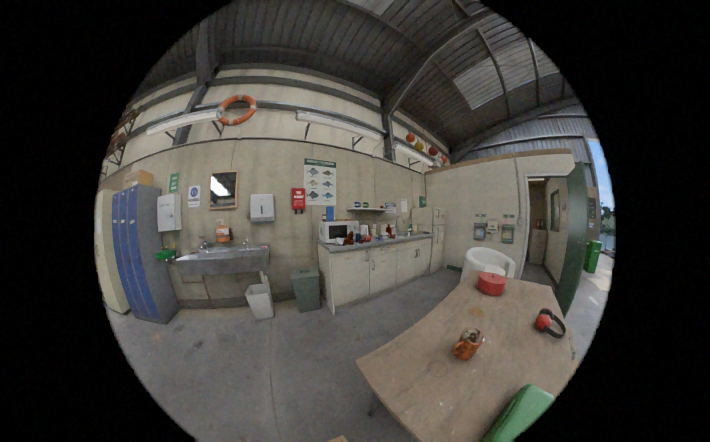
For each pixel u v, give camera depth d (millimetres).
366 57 1326
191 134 801
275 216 1530
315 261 1849
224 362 498
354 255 1490
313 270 1635
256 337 916
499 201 1567
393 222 2551
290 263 1671
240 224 1310
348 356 868
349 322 1322
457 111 2483
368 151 2399
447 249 2657
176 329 456
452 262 2541
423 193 3029
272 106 1359
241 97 953
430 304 1508
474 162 1864
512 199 1337
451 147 4199
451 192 2458
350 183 2018
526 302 317
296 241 1694
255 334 950
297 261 1718
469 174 2019
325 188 1826
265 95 1285
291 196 1608
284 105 1412
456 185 2326
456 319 431
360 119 2229
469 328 284
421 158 2212
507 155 1237
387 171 2379
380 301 1722
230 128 1160
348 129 1448
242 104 1083
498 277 541
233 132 1204
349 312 1505
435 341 350
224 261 956
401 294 1858
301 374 647
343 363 794
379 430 242
